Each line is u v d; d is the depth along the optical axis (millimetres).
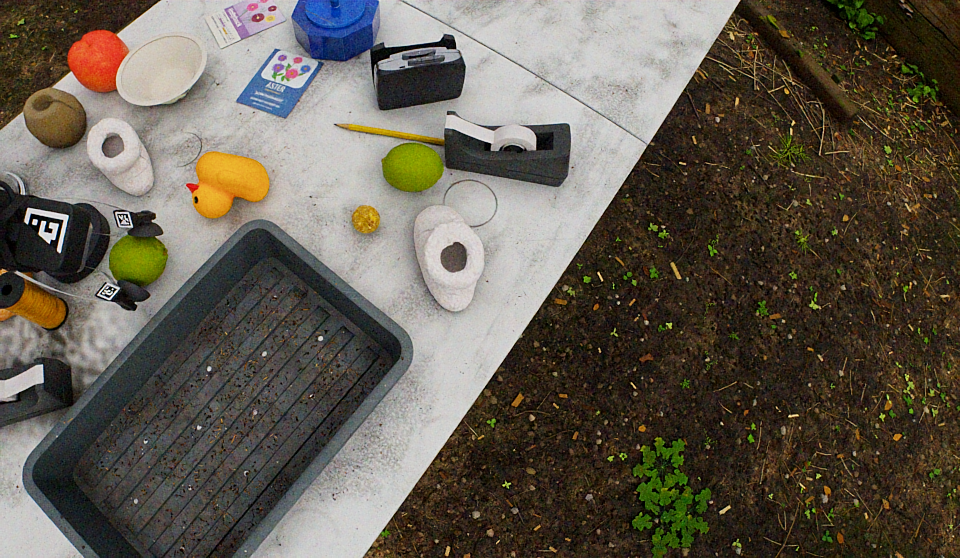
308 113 674
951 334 1541
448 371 577
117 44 615
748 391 1391
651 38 795
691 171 1628
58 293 554
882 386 1442
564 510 1236
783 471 1321
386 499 524
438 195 651
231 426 529
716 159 1657
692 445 1322
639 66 768
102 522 466
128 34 698
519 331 602
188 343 553
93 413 482
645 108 738
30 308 485
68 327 541
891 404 1423
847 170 1724
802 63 1829
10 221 335
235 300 576
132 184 589
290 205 625
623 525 1236
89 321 548
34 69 1515
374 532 511
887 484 1332
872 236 1638
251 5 734
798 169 1694
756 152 1694
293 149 653
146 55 638
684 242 1532
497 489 1239
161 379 536
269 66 694
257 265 593
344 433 490
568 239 649
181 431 517
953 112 1941
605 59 764
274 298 583
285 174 639
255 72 691
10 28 1562
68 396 504
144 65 639
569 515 1233
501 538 1200
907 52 1997
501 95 716
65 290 556
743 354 1428
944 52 1875
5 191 354
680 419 1343
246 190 586
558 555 1197
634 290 1455
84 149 623
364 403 502
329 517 511
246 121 661
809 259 1569
